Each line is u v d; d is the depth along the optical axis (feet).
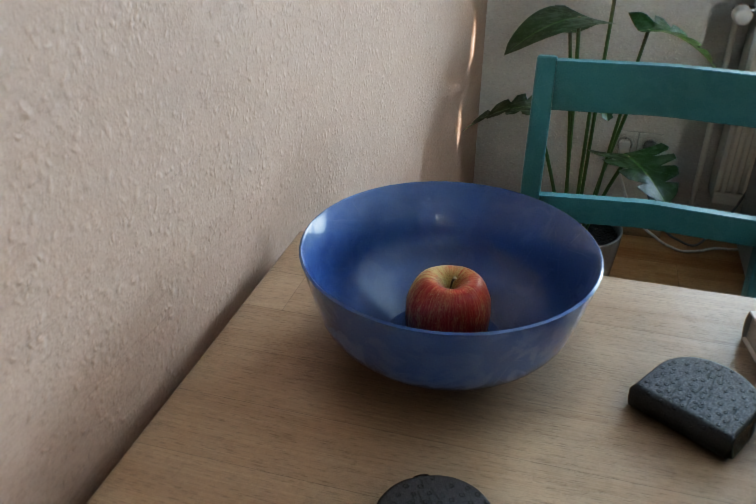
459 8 5.686
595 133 7.400
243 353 2.089
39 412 1.573
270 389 1.959
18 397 1.502
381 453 1.766
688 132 7.565
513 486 1.682
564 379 2.003
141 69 1.750
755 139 7.083
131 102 1.731
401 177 4.596
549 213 2.162
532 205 2.202
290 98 2.667
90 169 1.620
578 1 6.852
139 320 1.903
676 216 3.483
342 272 2.189
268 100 2.483
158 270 1.957
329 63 3.014
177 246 2.036
